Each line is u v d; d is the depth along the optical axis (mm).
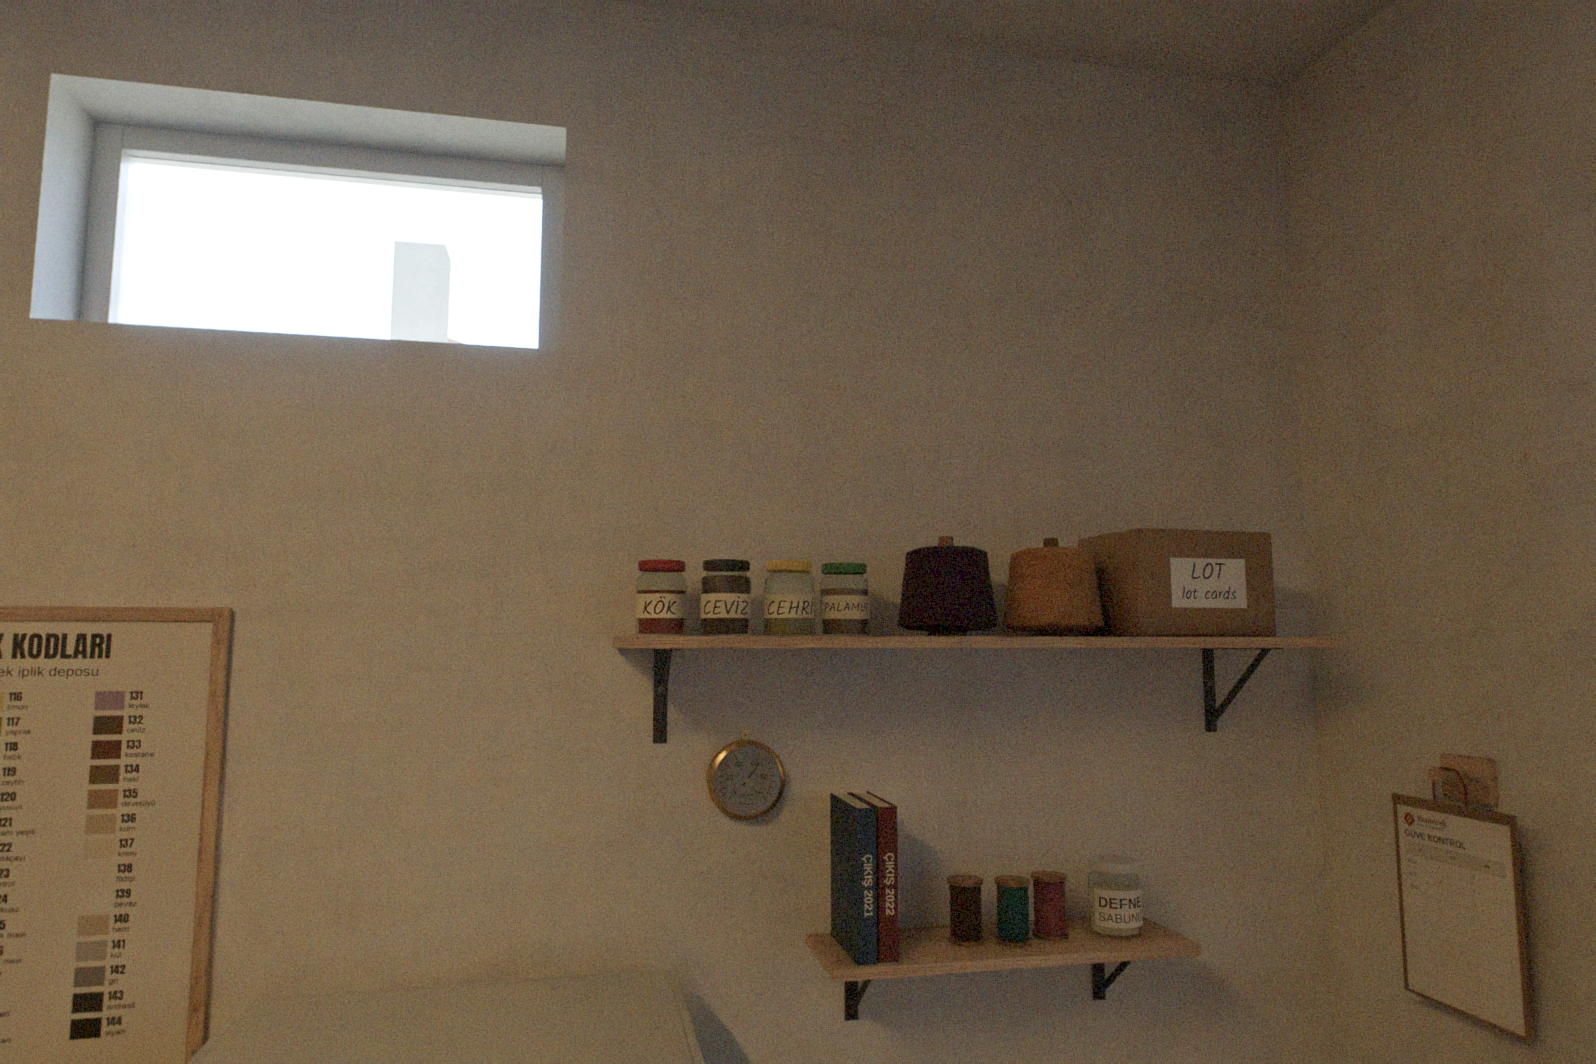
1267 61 1999
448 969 1583
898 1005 1726
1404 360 1766
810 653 1759
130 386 1575
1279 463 2001
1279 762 1931
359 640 1607
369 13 1716
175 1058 1480
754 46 1859
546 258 1886
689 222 1796
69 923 1470
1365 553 1843
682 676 1708
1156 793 1870
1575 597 1453
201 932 1500
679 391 1760
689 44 1832
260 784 1554
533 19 1776
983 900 1778
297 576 1597
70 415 1553
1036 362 1912
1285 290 2048
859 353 1838
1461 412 1649
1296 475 2007
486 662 1644
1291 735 1942
